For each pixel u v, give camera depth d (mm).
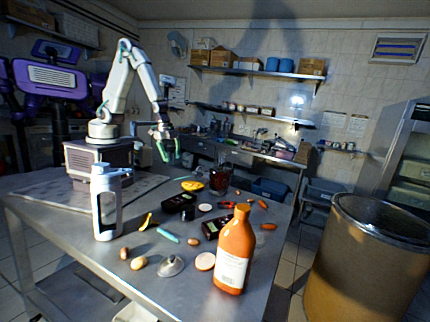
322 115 2431
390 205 1242
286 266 1635
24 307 1028
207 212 782
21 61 1545
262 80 2644
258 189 2407
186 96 3207
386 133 1815
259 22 2466
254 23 2493
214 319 393
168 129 692
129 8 2857
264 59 2576
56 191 722
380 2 1789
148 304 410
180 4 2475
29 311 936
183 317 387
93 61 2827
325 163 2535
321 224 2432
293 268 1627
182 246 575
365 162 2232
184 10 2618
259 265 554
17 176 803
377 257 868
